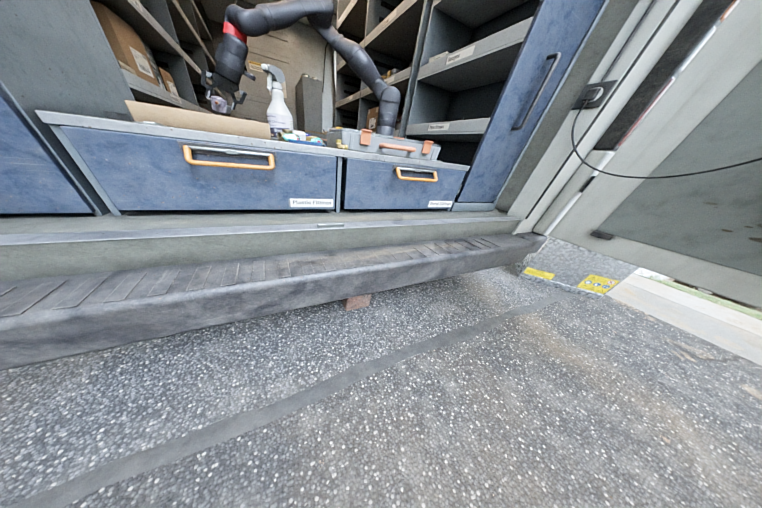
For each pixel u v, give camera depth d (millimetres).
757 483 523
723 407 703
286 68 2707
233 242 457
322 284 486
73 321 311
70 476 403
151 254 405
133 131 386
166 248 409
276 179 528
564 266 1230
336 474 448
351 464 466
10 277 340
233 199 516
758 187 502
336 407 564
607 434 584
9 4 335
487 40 679
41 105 358
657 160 628
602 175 737
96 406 504
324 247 570
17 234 340
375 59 1447
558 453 530
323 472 449
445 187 787
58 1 426
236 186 501
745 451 587
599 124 716
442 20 892
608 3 673
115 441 454
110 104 527
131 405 514
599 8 610
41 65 369
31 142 341
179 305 367
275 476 435
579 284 1246
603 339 937
